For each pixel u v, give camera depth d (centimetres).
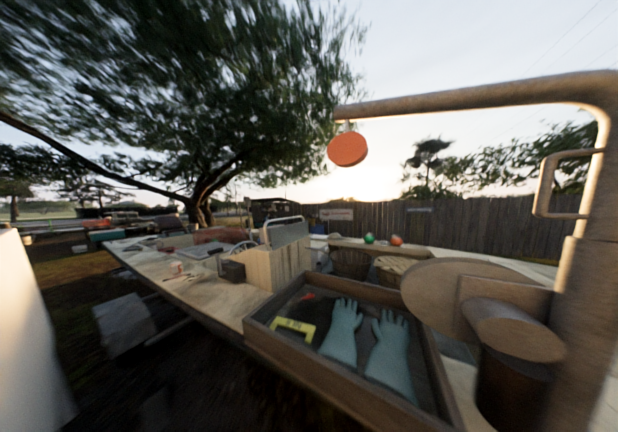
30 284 64.2
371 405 30.1
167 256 145.9
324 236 219.8
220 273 87.0
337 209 471.5
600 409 33.0
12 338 33.8
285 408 85.5
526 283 30.6
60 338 136.2
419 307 41.0
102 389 96.7
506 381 25.8
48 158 515.1
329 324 56.8
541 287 28.9
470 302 33.3
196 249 159.4
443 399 29.3
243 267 90.7
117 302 114.7
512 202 292.6
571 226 263.3
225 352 119.4
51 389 48.7
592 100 21.4
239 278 88.5
